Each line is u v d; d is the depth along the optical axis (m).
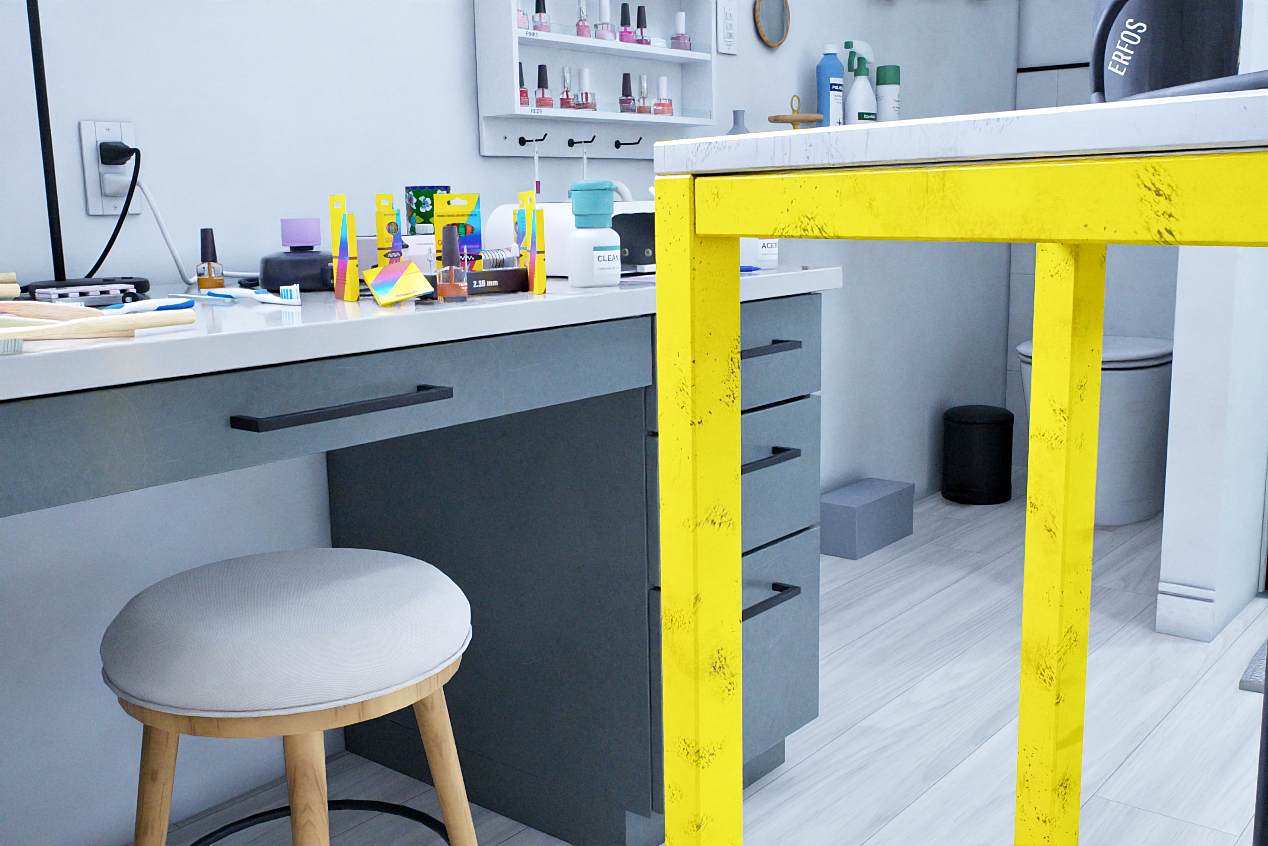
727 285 0.606
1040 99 3.674
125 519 1.633
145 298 1.379
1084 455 0.786
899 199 0.480
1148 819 1.687
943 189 0.461
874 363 3.193
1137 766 1.842
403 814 1.394
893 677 2.203
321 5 1.791
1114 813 1.705
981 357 3.709
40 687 1.566
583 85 2.161
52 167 1.413
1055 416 0.781
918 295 3.349
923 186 0.469
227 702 1.054
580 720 1.607
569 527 1.567
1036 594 0.810
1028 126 0.425
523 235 1.423
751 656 1.664
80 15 1.523
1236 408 2.317
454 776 1.286
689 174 0.587
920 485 3.472
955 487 3.436
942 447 3.559
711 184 0.574
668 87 2.409
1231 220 0.371
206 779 1.768
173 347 0.942
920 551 2.978
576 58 2.200
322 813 1.110
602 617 1.553
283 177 1.770
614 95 2.288
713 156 0.568
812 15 2.805
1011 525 3.193
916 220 0.474
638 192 2.388
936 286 3.428
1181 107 0.378
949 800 1.751
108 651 1.125
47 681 1.573
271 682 1.053
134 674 1.082
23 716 1.553
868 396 3.186
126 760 1.668
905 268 3.275
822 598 2.645
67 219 1.535
